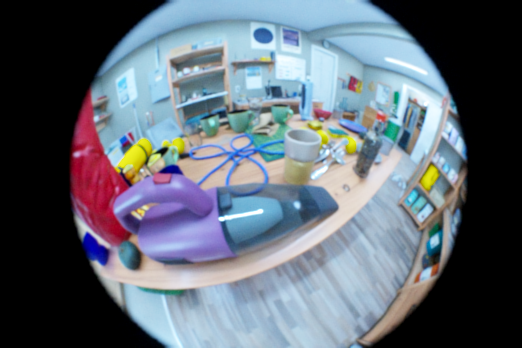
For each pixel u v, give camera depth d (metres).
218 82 1.516
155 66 0.757
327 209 0.202
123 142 0.976
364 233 0.813
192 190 0.108
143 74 0.703
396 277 0.352
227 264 0.161
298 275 0.651
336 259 0.699
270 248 0.187
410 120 1.635
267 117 0.521
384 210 0.945
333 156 0.361
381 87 1.947
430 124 0.846
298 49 1.500
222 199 0.140
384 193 1.128
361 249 0.707
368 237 0.772
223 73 1.411
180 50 0.672
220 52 1.110
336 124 0.698
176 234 0.108
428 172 0.474
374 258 0.602
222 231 0.122
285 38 1.275
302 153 0.228
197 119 1.445
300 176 0.272
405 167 1.556
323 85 2.339
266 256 0.176
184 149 0.475
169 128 0.910
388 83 1.639
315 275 0.633
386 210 0.938
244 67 1.506
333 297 0.463
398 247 0.569
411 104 1.446
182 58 0.840
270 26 1.024
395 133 0.398
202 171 0.348
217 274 0.145
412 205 0.776
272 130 0.544
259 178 0.320
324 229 0.207
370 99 2.568
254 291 0.568
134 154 0.316
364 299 0.355
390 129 0.416
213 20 0.642
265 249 0.186
